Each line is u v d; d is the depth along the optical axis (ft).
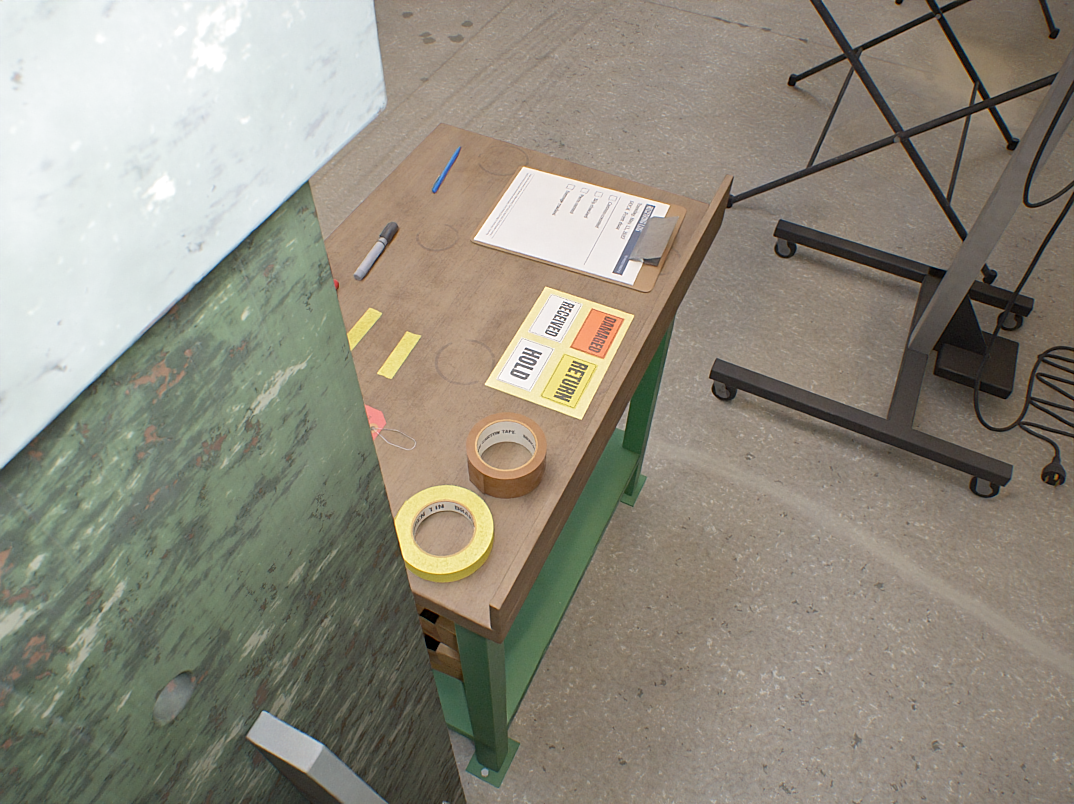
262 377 1.283
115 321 0.574
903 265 8.064
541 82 10.784
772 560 6.465
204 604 1.365
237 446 1.288
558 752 5.531
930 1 9.258
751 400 7.477
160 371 1.061
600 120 10.251
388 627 2.305
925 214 9.214
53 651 1.061
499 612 2.863
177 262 0.610
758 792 5.389
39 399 0.537
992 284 8.511
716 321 8.095
